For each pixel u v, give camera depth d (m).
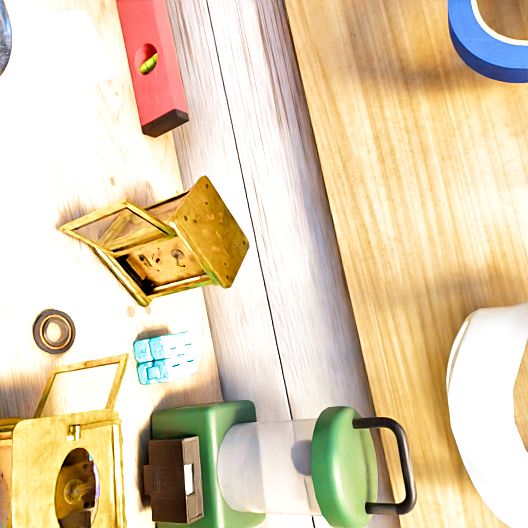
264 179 0.489
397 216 0.397
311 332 0.466
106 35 0.486
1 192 0.346
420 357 0.390
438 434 0.384
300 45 0.440
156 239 0.375
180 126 0.547
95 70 0.458
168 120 0.480
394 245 0.399
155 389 0.434
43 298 0.356
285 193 0.477
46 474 0.224
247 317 0.505
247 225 0.502
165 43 0.484
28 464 0.218
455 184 0.372
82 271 0.393
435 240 0.381
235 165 0.508
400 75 0.392
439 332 0.381
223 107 0.514
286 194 0.476
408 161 0.391
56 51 0.420
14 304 0.335
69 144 0.411
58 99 0.412
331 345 0.455
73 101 0.425
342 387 0.450
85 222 0.355
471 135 0.365
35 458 0.221
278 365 0.486
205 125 0.528
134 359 0.421
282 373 0.487
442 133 0.376
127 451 0.392
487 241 0.361
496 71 0.314
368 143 0.408
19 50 0.386
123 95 0.488
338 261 0.449
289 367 0.480
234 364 0.515
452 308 0.376
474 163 0.364
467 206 0.368
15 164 0.361
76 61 0.439
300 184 0.468
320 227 0.458
